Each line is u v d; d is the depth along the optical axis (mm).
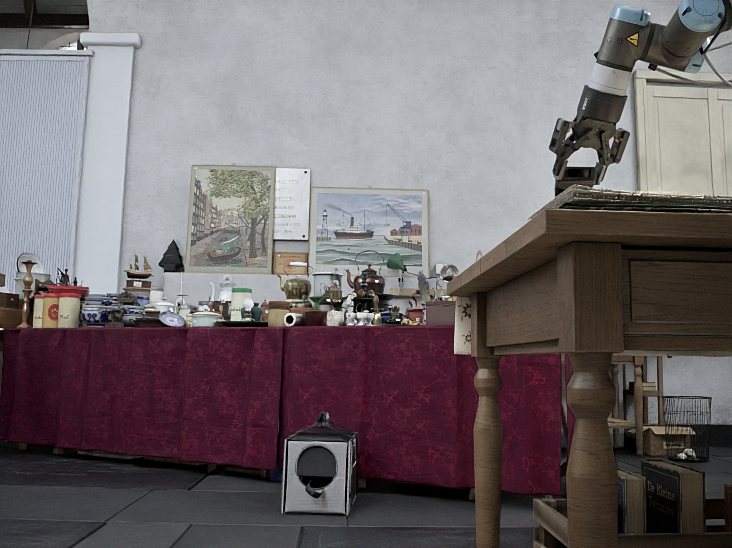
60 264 5179
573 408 830
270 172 5358
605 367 826
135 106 5431
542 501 1380
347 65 5529
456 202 5423
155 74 5468
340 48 5545
